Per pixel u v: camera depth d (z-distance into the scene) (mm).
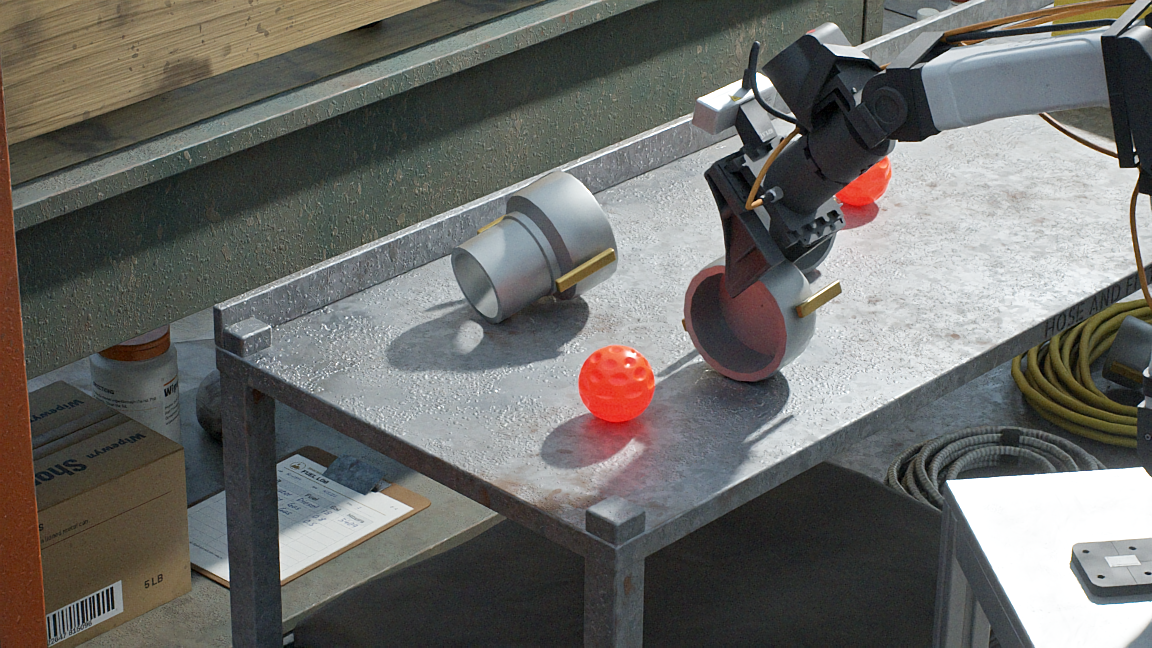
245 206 3254
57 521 3386
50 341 3109
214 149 3145
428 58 3350
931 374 2620
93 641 3483
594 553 2368
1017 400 3391
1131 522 2488
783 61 2447
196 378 4536
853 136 2434
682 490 2430
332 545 3677
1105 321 3521
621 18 3621
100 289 3137
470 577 2850
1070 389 3346
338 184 3351
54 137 3128
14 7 2901
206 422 3903
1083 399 3336
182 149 3112
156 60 3058
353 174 3363
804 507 2971
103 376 3753
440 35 3410
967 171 3025
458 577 2848
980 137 3106
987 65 2339
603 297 2752
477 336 2677
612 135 3681
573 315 2717
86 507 3413
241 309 2649
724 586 2839
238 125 3168
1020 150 3076
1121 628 2339
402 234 2776
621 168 2981
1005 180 3006
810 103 2436
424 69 3342
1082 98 2298
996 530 2473
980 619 2571
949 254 2845
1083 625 2342
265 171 3260
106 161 3077
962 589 2554
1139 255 2318
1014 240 2876
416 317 2710
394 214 3435
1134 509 2507
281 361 2628
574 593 2816
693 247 2853
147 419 3774
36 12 2923
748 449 2493
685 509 2402
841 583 2837
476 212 2840
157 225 3167
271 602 2765
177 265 3208
